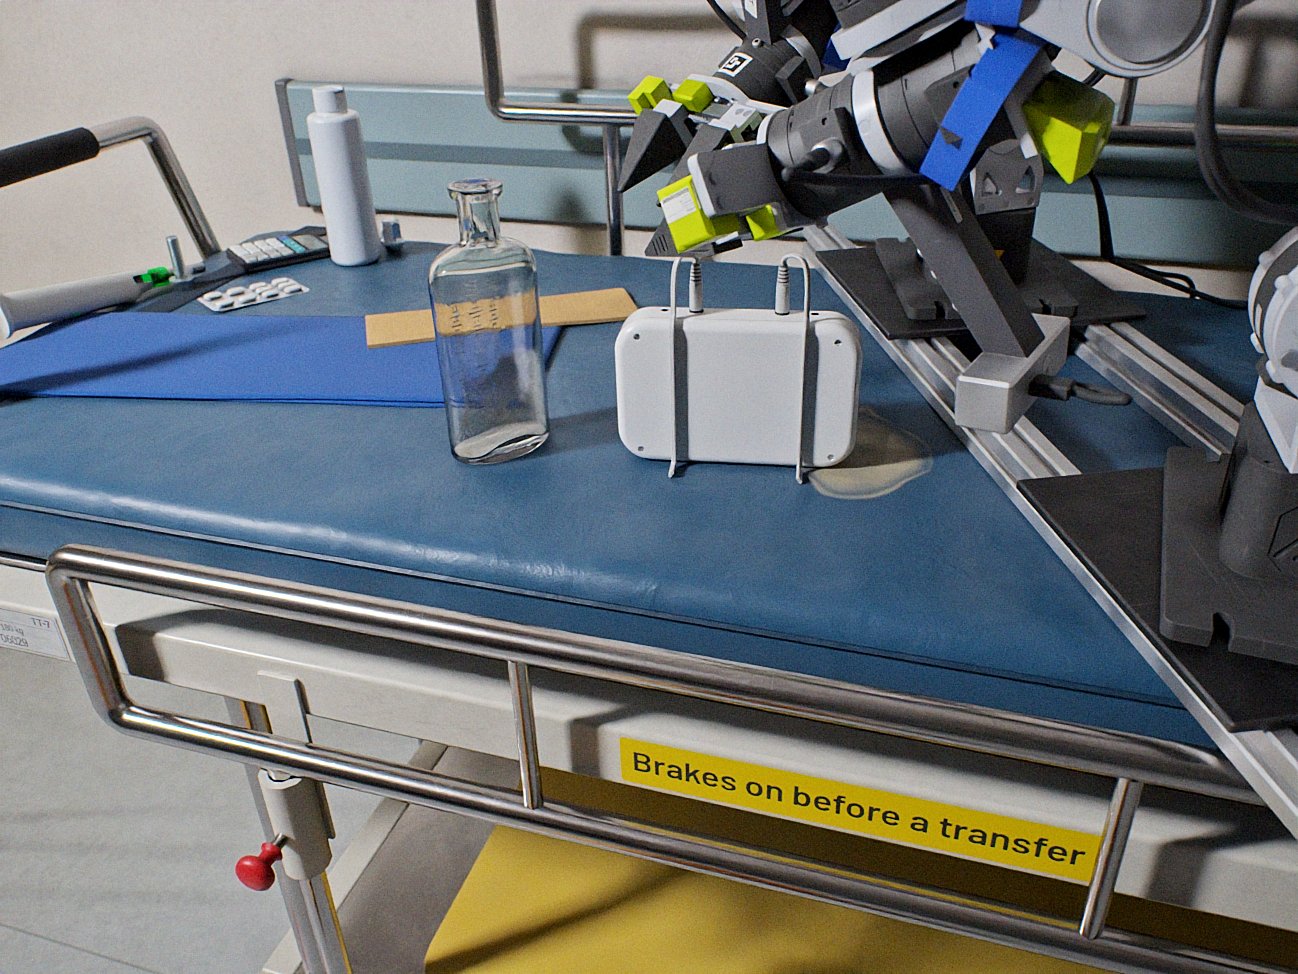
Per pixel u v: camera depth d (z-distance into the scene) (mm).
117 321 971
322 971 964
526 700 596
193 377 858
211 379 854
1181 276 973
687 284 1023
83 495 724
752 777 599
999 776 574
